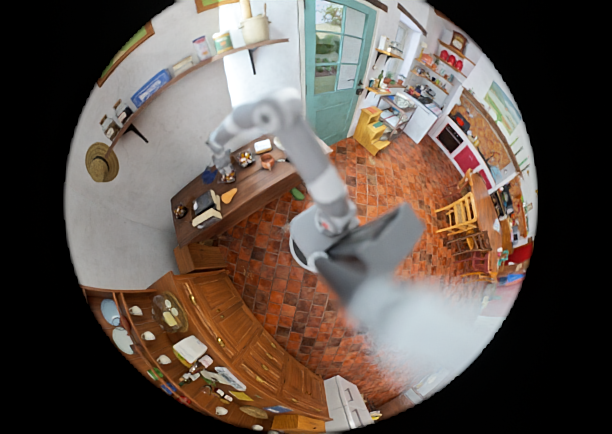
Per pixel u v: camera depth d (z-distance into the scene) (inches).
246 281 52.03
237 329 28.42
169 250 41.22
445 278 43.15
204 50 9.30
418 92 59.62
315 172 12.83
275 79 28.49
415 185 68.06
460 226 38.66
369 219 61.40
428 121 60.94
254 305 47.73
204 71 15.65
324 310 46.60
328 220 17.21
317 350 37.28
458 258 45.94
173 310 15.98
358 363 30.31
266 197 42.82
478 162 46.02
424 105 55.12
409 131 82.92
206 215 26.91
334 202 14.98
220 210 31.74
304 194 67.17
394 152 77.69
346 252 12.07
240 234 60.42
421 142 84.18
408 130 83.23
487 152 35.61
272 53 20.36
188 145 28.89
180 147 27.28
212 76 18.10
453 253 48.27
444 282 42.33
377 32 16.95
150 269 24.72
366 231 13.52
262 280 52.36
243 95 27.99
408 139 84.26
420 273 48.15
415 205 62.90
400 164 73.81
